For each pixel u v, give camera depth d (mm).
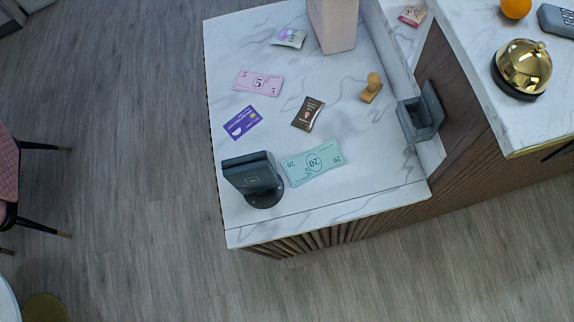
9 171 1016
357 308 1285
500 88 391
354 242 1388
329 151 718
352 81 788
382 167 709
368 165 710
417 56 587
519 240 1392
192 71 1698
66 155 1503
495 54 396
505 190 1223
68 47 1789
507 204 1455
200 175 1482
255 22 857
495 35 425
